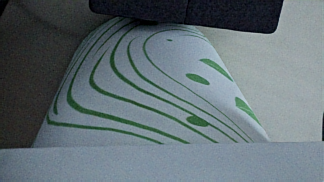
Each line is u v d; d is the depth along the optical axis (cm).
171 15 19.6
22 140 23.7
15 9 21.7
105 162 7.1
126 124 13.6
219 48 22.8
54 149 7.6
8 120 23.3
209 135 13.4
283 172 6.8
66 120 15.2
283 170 6.8
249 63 23.2
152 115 13.9
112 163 7.1
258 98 23.8
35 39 22.2
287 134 24.5
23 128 23.5
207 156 7.3
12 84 22.8
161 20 19.7
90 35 21.8
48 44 22.3
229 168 6.9
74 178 6.6
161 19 19.7
